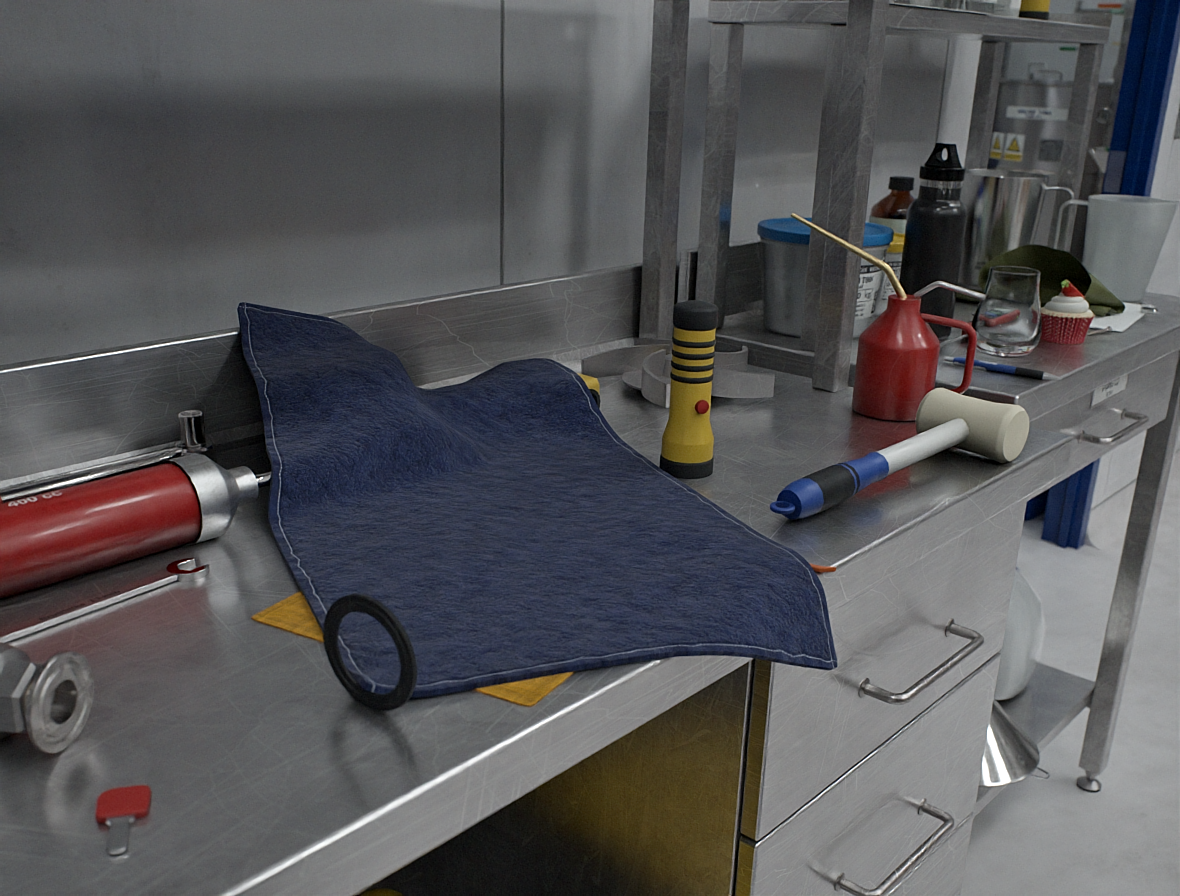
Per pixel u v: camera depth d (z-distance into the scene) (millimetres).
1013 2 1679
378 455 947
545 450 1055
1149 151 2898
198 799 561
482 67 1260
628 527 882
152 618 734
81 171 973
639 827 1018
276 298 1143
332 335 1081
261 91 1075
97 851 523
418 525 877
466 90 1252
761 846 941
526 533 869
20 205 943
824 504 924
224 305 1103
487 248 1332
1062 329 1538
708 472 1015
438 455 982
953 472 1046
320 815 552
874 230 1545
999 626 1232
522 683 671
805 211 1803
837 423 1177
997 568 1183
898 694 993
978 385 1334
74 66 947
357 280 1209
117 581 783
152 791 566
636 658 699
